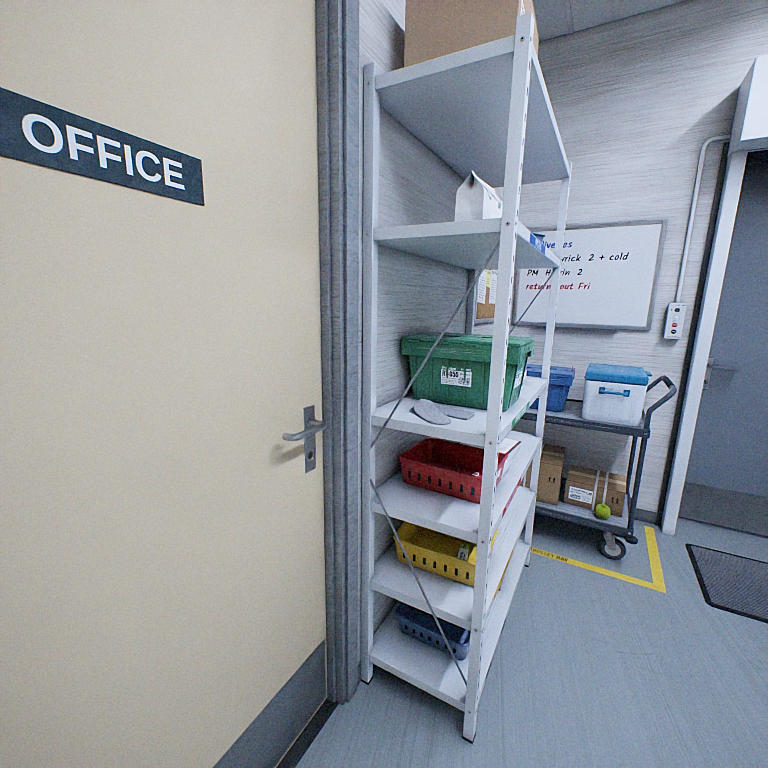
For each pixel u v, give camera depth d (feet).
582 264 7.941
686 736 4.117
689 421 7.288
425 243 3.688
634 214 7.415
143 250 2.142
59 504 1.940
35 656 1.927
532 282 8.457
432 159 4.697
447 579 4.350
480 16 3.179
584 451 8.579
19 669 1.876
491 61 2.894
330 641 4.212
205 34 2.301
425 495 4.271
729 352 7.496
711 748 4.009
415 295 4.731
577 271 8.006
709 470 7.974
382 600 4.942
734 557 7.080
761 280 7.102
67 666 2.057
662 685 4.669
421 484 4.419
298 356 3.332
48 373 1.839
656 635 5.381
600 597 6.064
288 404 3.294
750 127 5.856
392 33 3.645
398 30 3.726
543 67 7.711
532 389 5.276
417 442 5.326
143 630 2.403
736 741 4.079
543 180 5.608
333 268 3.405
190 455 2.543
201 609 2.764
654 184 7.192
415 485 4.472
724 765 3.862
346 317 3.491
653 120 7.041
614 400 6.532
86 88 1.837
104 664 2.222
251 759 3.411
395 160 3.959
